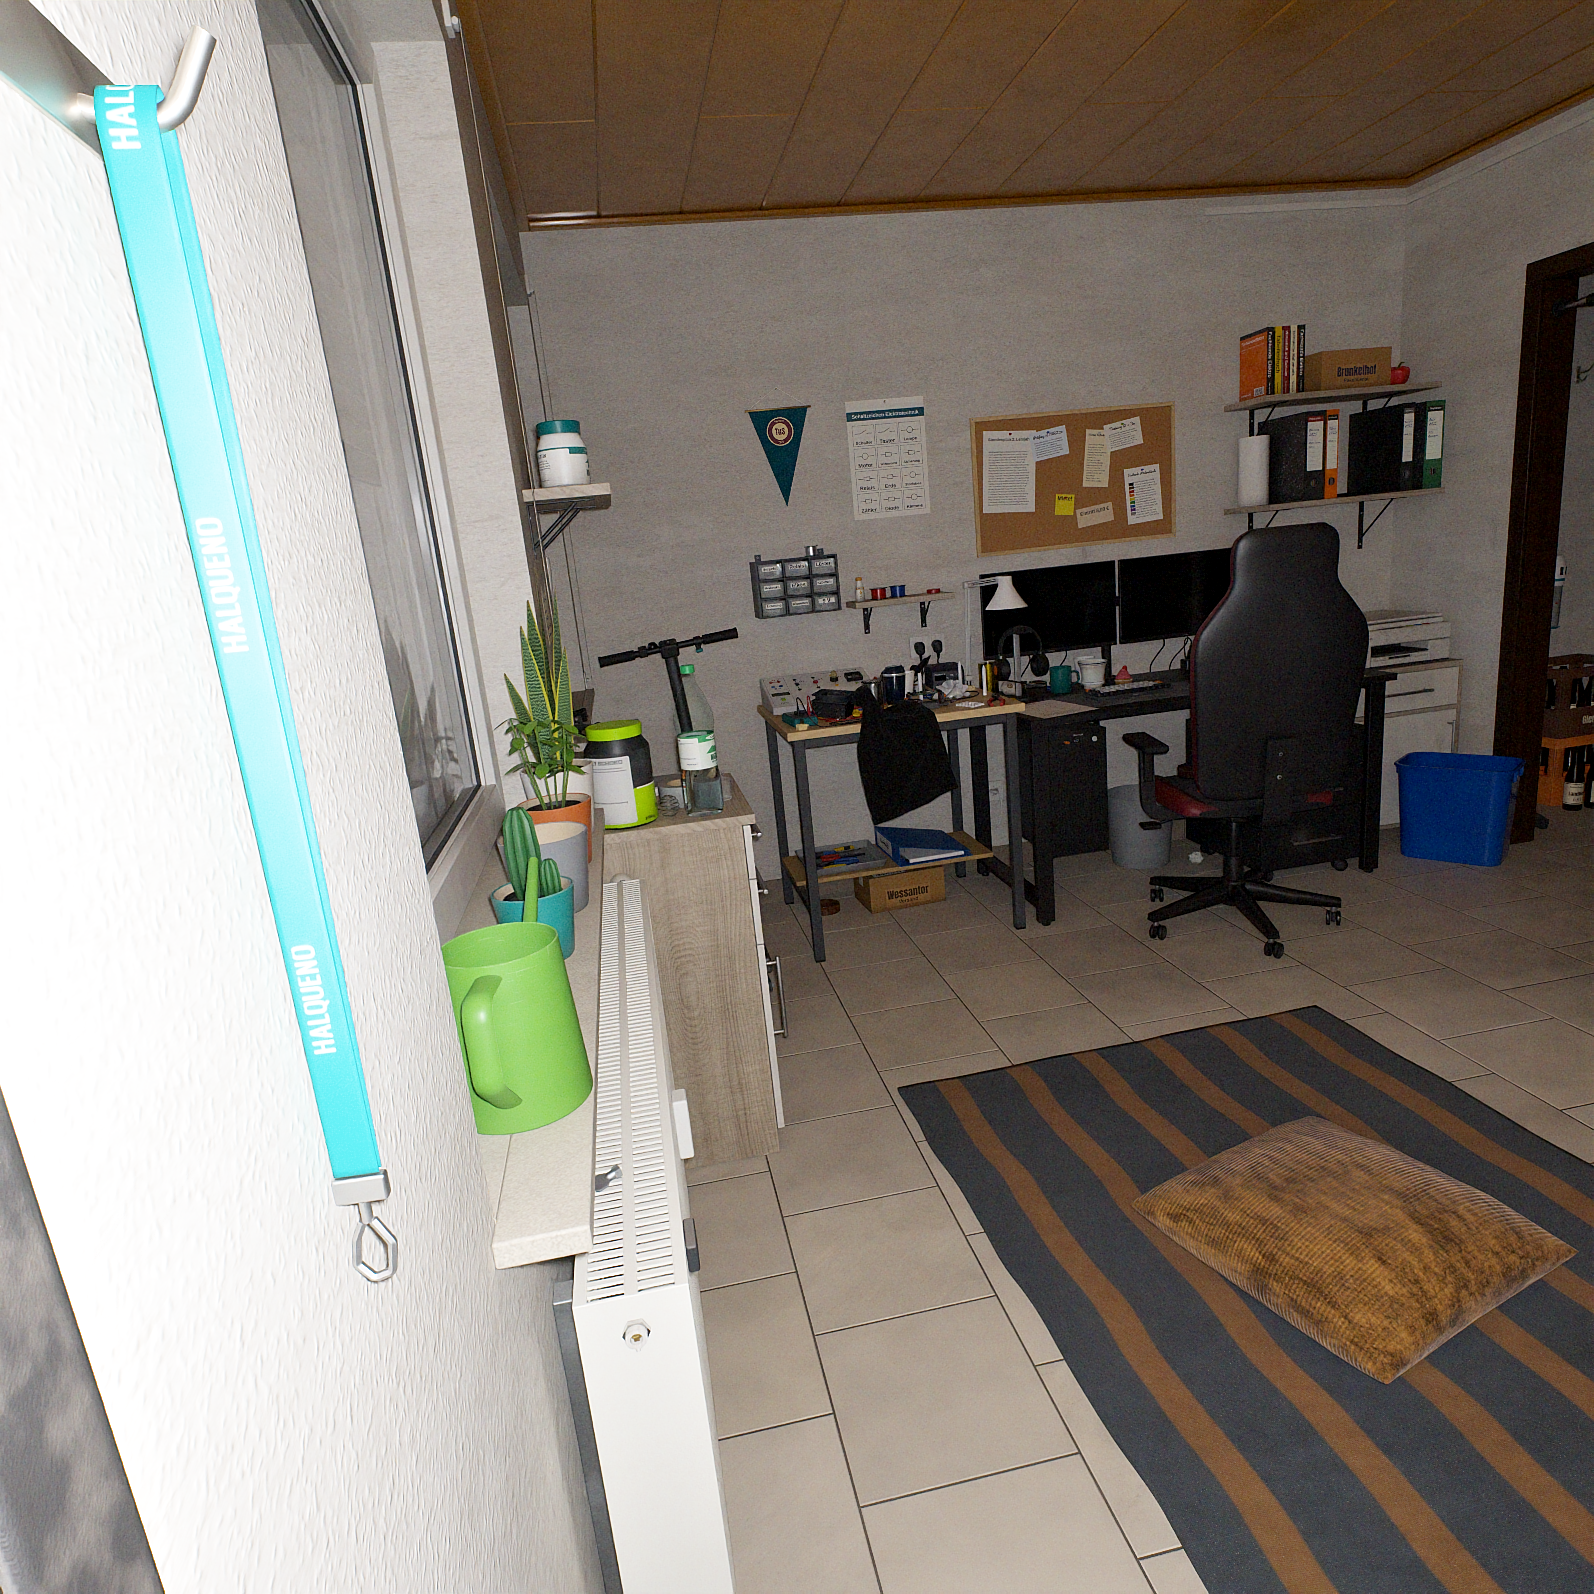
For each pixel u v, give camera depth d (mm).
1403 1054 2504
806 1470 1535
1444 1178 1803
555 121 2646
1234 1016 2775
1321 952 3113
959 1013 2954
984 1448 1542
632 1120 1143
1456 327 3756
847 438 3722
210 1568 286
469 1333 621
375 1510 420
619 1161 1067
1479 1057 2457
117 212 327
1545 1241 1699
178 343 339
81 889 269
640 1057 1288
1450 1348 1628
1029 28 2401
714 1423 1282
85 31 342
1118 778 4226
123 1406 255
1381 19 2535
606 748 2099
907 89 2660
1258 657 2829
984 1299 1842
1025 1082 2525
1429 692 3906
